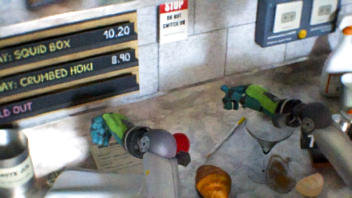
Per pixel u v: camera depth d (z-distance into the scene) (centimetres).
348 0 166.2
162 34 140.8
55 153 144.4
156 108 156.0
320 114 119.3
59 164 141.3
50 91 138.5
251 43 159.7
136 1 112.6
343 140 119.3
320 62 174.0
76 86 141.1
